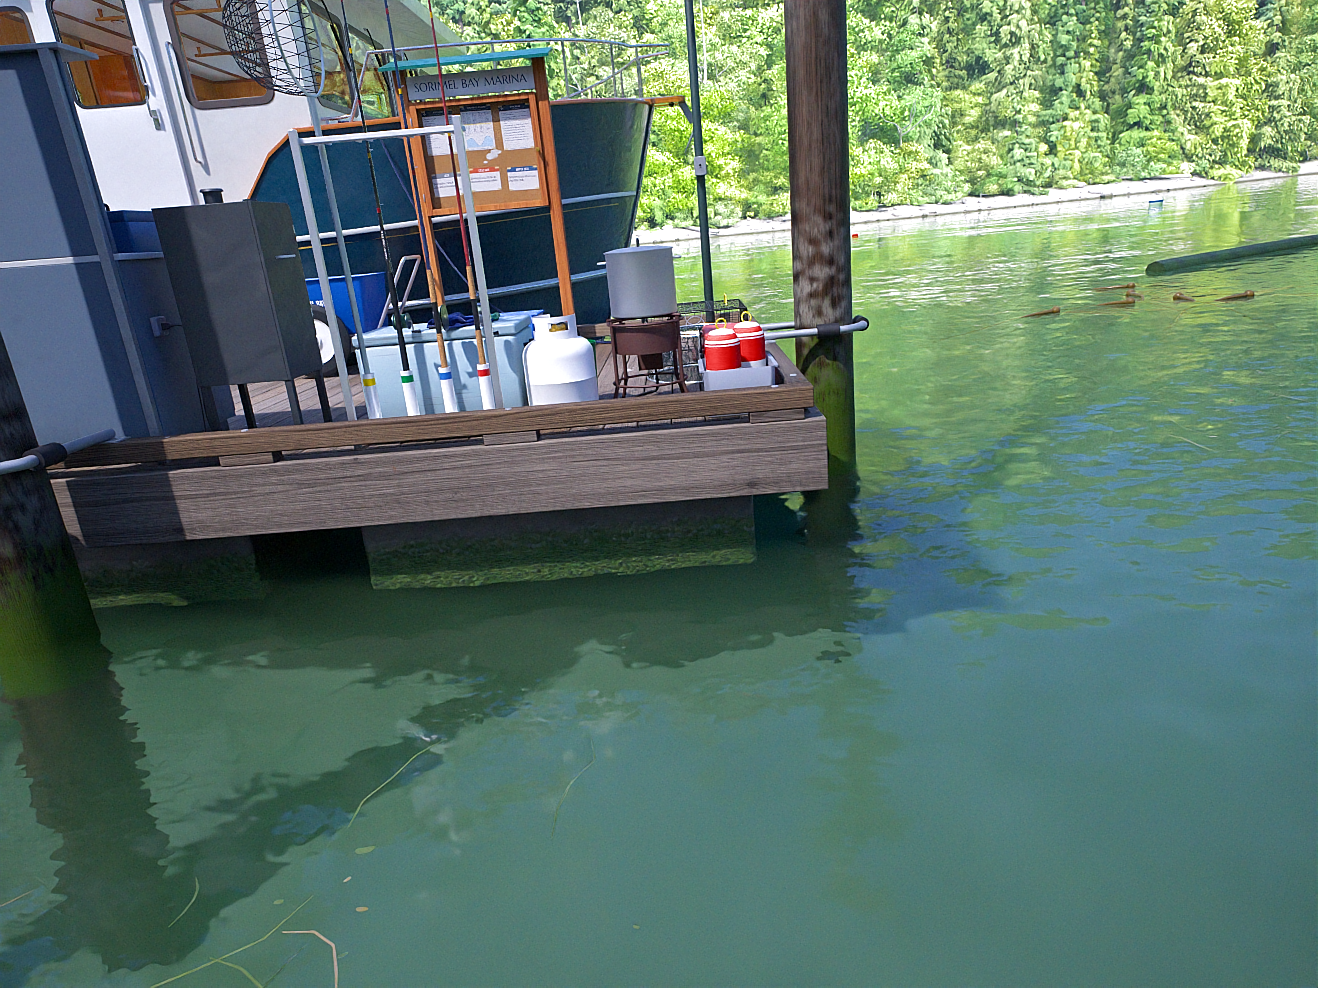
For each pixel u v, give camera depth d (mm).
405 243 6986
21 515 3213
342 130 6601
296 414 3744
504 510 3590
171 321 3820
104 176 6715
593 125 7656
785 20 4470
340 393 5227
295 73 6519
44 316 3574
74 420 3702
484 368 3652
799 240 4717
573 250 8051
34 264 3513
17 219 3463
